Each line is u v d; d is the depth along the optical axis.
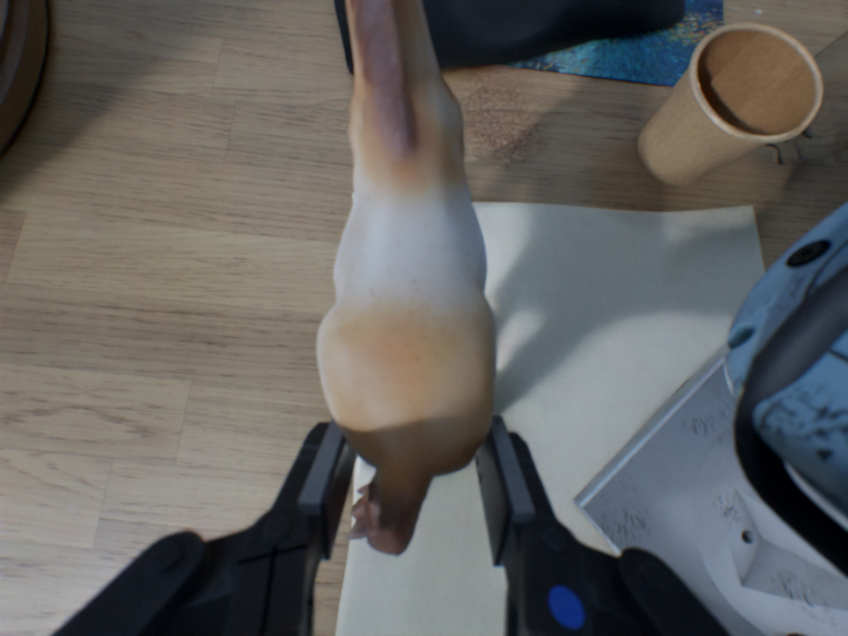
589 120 0.227
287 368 0.196
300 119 0.222
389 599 0.178
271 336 0.199
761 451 0.060
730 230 0.215
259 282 0.204
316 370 0.197
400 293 0.075
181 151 0.216
